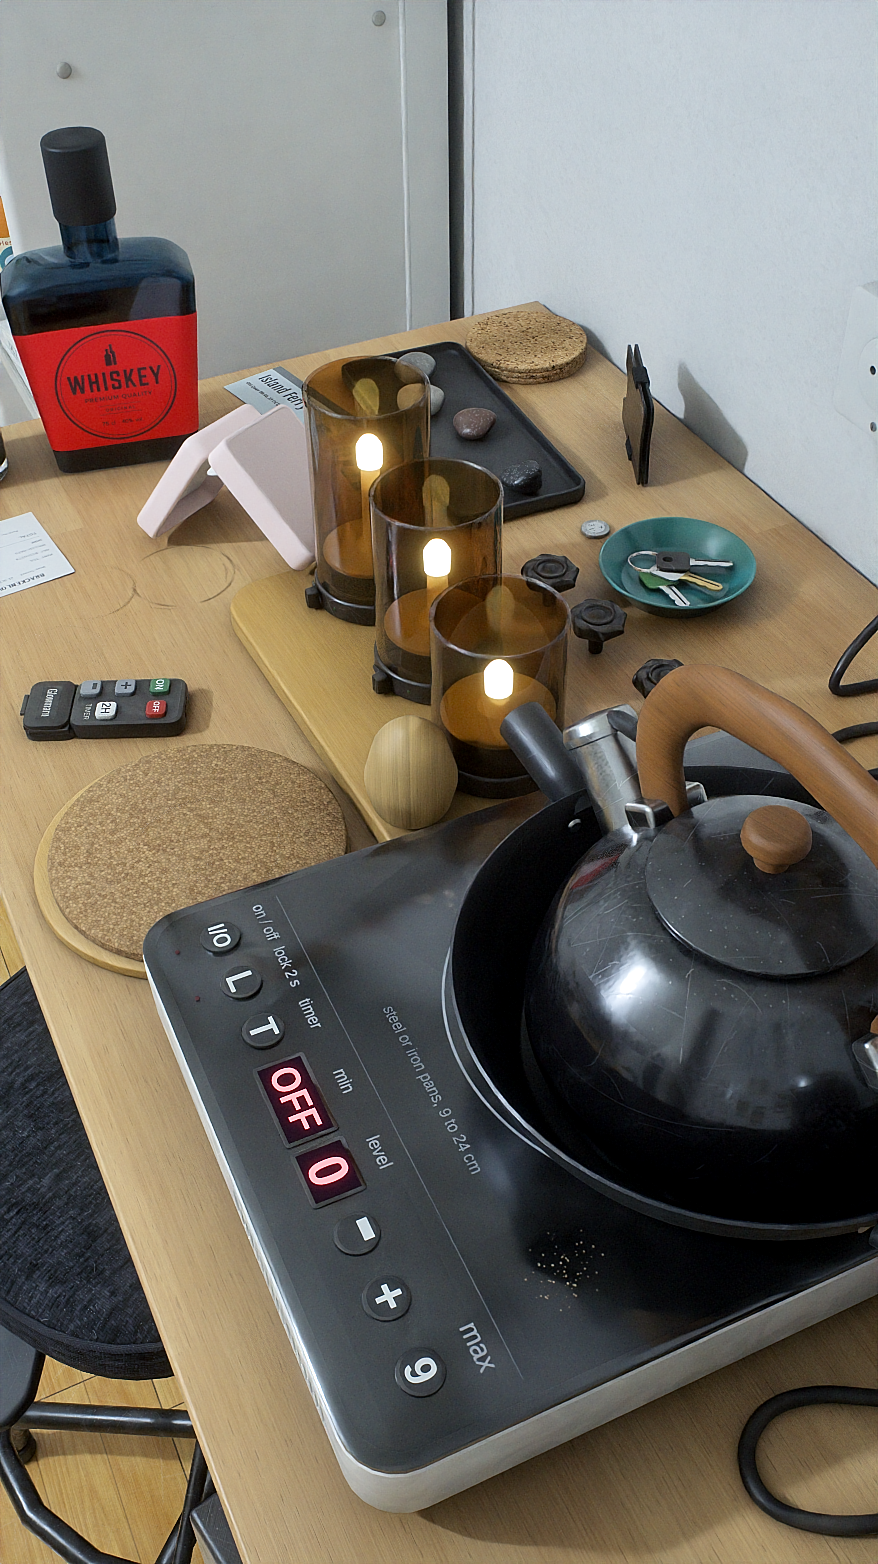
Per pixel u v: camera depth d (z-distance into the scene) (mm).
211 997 681
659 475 1109
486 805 834
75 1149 974
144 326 1056
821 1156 553
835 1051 544
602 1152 596
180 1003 678
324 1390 548
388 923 711
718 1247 587
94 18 1164
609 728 631
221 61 1226
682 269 1108
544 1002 601
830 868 569
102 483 1112
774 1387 611
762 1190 561
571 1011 581
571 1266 582
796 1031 543
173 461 992
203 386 1215
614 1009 565
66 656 963
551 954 600
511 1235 592
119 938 766
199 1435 601
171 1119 708
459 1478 551
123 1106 714
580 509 1078
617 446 1139
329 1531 573
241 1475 589
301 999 679
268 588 985
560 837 694
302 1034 665
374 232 1380
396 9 1261
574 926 594
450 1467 540
